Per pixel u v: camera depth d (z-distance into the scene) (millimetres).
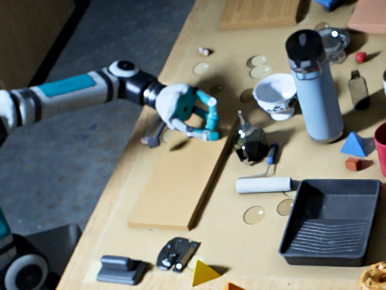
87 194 3674
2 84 3878
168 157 2312
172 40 4230
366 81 2392
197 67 2553
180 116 2276
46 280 2448
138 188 2286
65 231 2553
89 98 2243
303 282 2008
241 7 2659
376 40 2492
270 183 2178
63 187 3724
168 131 2403
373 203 2117
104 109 3997
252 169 2258
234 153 2306
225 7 2672
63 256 2494
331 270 2015
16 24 3946
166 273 2092
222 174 2265
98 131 3910
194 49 2608
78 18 4478
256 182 2186
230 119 2363
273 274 2036
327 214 2120
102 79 2263
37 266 2313
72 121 3983
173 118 2251
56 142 3912
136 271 2089
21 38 3981
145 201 2226
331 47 2465
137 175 2316
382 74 2399
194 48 2611
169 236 2164
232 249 2104
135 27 4347
